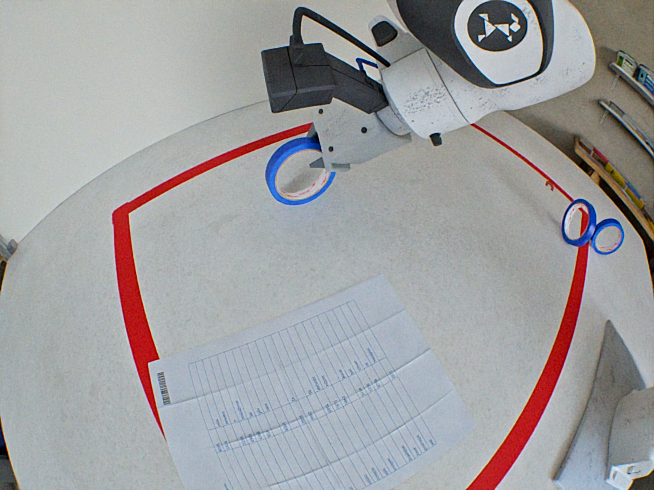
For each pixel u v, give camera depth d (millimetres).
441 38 79
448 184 404
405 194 376
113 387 174
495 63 83
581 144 850
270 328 241
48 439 90
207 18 333
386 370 220
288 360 222
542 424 166
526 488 119
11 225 228
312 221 330
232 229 316
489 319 254
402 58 150
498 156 507
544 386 195
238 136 469
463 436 175
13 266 226
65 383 153
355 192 370
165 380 193
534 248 328
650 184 566
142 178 386
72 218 319
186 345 220
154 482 123
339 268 289
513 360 221
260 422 184
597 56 522
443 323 251
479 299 270
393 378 215
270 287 269
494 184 424
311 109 561
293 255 296
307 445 174
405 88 156
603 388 161
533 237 343
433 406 197
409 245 315
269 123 506
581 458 109
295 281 276
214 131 488
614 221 272
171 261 280
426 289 277
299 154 427
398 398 203
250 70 505
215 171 393
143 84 352
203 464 149
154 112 419
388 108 187
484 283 284
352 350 232
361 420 191
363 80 159
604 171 708
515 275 293
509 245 327
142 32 261
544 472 124
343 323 249
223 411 186
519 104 125
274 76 121
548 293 276
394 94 165
